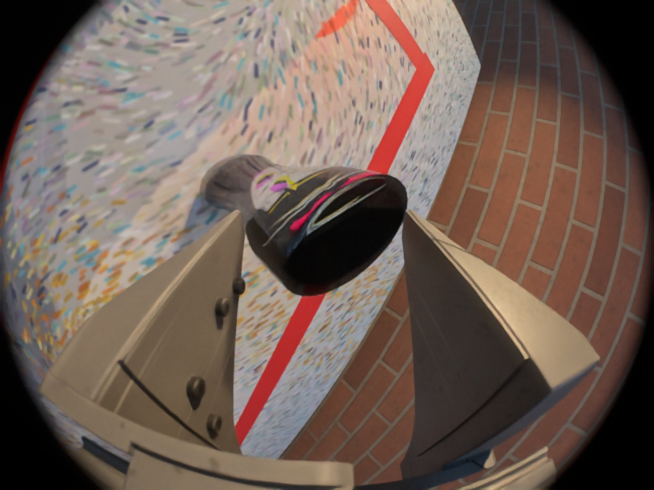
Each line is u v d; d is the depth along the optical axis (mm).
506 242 407
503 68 449
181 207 169
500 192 435
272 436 387
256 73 162
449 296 57
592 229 267
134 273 158
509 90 436
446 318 58
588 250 269
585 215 282
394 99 263
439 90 313
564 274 302
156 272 51
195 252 60
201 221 184
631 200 193
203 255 60
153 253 165
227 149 175
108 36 76
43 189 87
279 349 298
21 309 83
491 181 455
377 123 261
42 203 89
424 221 78
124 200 137
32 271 91
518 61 412
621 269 203
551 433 210
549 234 340
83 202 114
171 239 172
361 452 474
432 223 543
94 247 129
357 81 222
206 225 187
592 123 263
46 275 102
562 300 294
